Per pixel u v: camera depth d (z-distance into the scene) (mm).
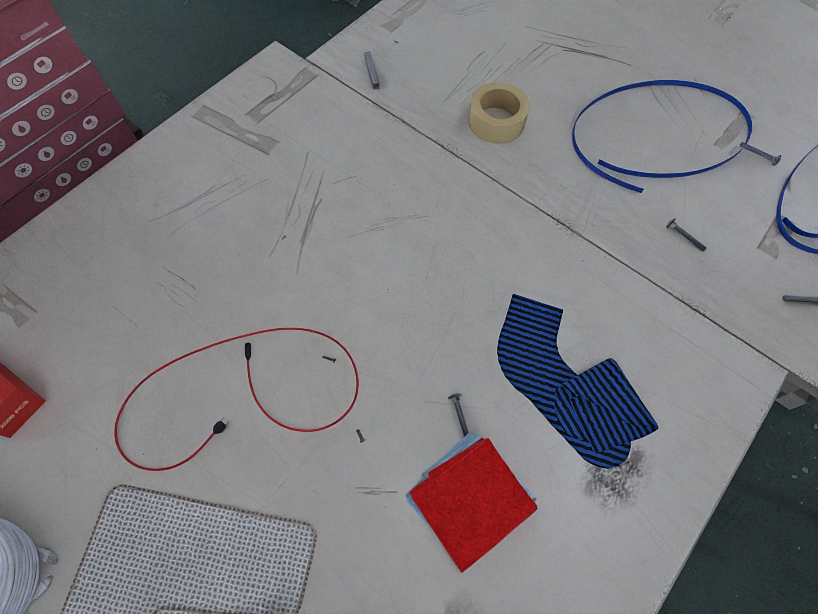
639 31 1194
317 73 1130
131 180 1007
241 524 749
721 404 830
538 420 818
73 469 782
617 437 801
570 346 870
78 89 1158
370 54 1132
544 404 826
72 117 1190
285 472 782
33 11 1008
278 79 1122
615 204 990
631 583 723
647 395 835
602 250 953
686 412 824
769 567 1378
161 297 903
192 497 767
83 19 2260
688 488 776
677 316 894
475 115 1021
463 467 771
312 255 940
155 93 2078
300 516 757
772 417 1547
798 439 1520
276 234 958
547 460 792
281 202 987
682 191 1004
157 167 1021
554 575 727
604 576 726
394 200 991
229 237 954
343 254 941
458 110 1087
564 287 916
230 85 1114
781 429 1532
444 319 889
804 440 1519
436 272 927
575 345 870
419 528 751
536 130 1066
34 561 710
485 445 781
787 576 1369
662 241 957
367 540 744
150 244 947
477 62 1147
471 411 823
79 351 860
